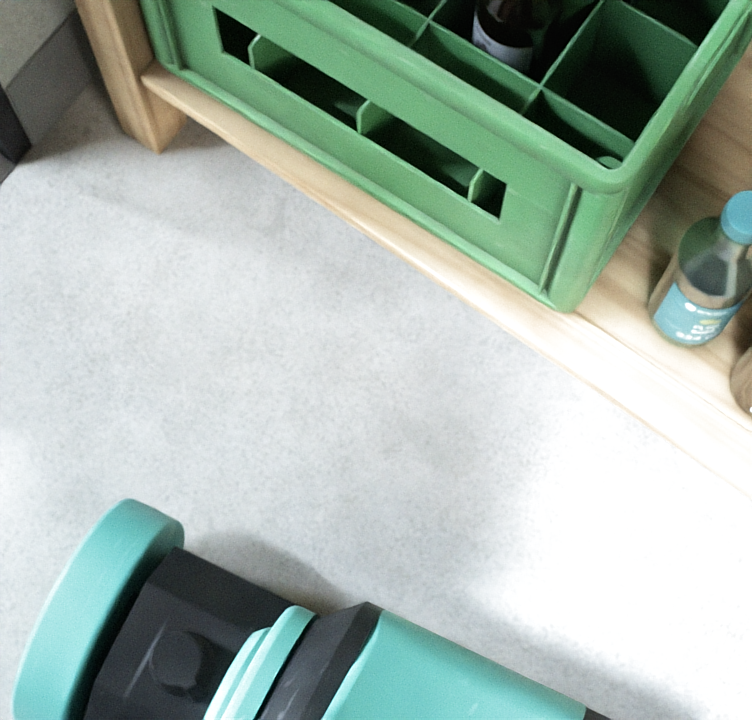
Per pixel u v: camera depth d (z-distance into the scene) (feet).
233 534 4.193
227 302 4.376
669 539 4.189
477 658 2.222
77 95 4.539
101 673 3.400
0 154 4.499
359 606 2.237
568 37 3.902
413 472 4.241
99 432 4.271
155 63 4.006
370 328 4.355
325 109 3.926
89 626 3.470
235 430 4.273
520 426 4.277
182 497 4.221
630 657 4.100
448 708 2.074
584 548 4.183
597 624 4.125
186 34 3.707
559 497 4.222
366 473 4.240
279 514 4.209
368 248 4.420
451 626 4.125
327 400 4.297
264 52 3.662
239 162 4.494
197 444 4.262
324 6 3.066
